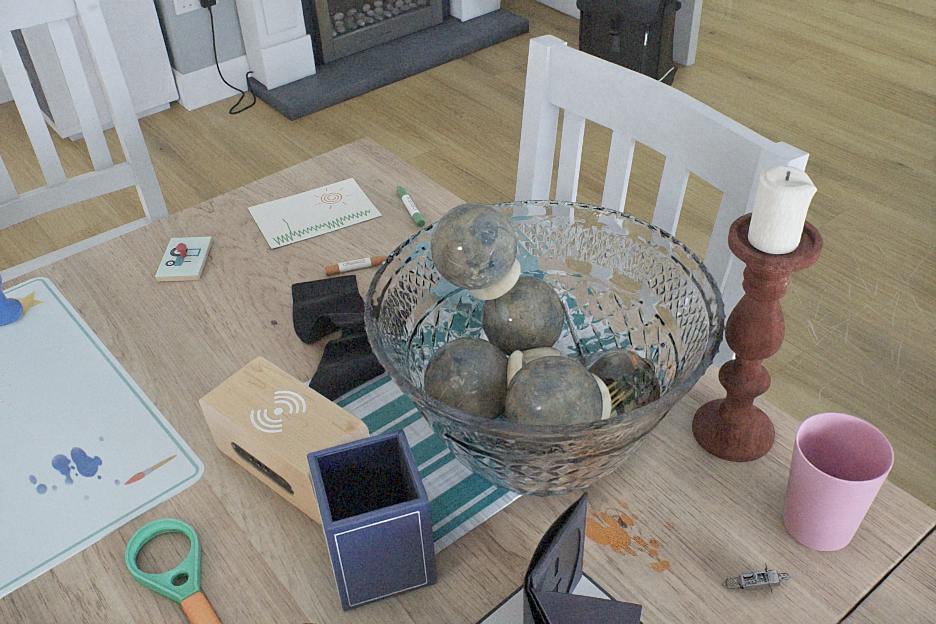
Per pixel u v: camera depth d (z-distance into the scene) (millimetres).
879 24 3381
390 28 3269
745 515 788
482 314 859
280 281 1069
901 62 3130
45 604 745
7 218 1558
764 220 694
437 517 796
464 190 2597
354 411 899
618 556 761
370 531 675
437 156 2750
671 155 1070
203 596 732
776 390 1940
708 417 860
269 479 819
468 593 739
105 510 814
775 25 3407
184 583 755
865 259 2282
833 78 3055
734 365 808
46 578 764
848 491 695
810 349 2035
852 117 2844
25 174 2754
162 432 886
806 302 2161
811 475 706
